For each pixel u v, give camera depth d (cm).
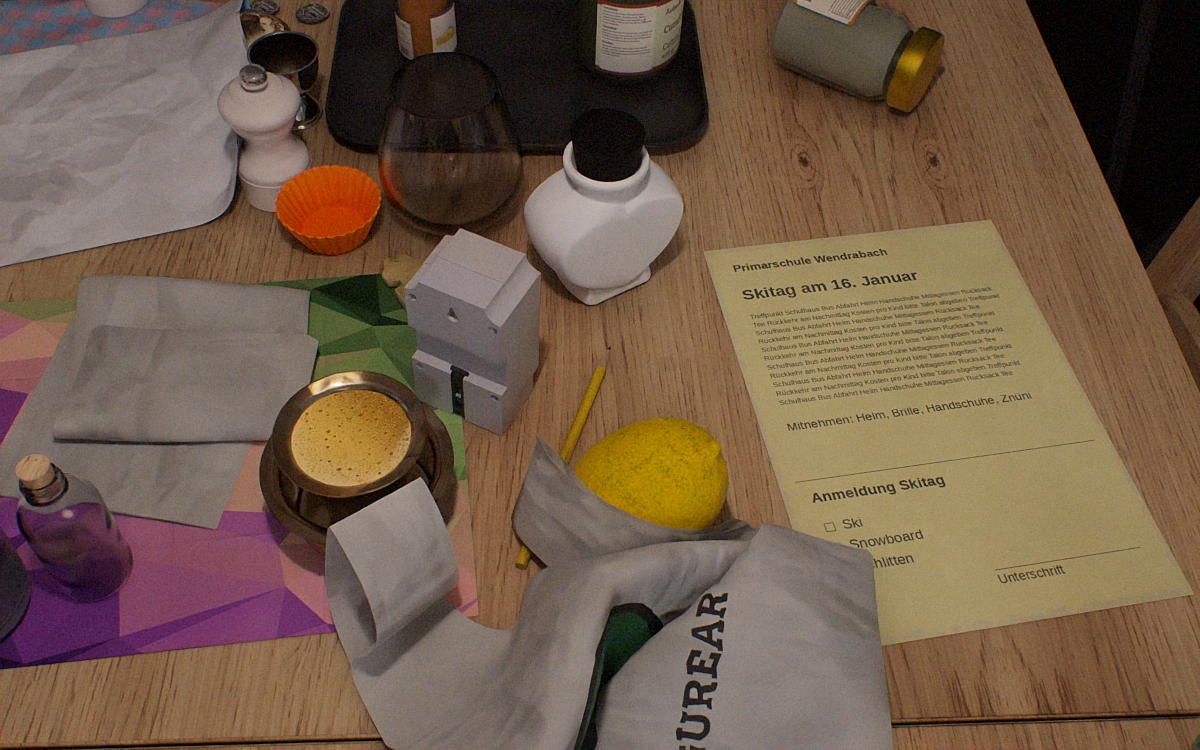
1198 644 62.9
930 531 66.6
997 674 61.4
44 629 60.7
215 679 59.5
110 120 85.1
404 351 73.1
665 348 74.2
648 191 71.6
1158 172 171.6
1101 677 61.5
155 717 58.1
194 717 58.2
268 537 64.6
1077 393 73.3
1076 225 82.7
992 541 66.4
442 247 64.9
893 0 98.8
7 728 57.5
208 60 87.2
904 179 85.0
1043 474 69.4
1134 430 71.7
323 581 63.0
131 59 89.5
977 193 84.4
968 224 82.3
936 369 74.0
